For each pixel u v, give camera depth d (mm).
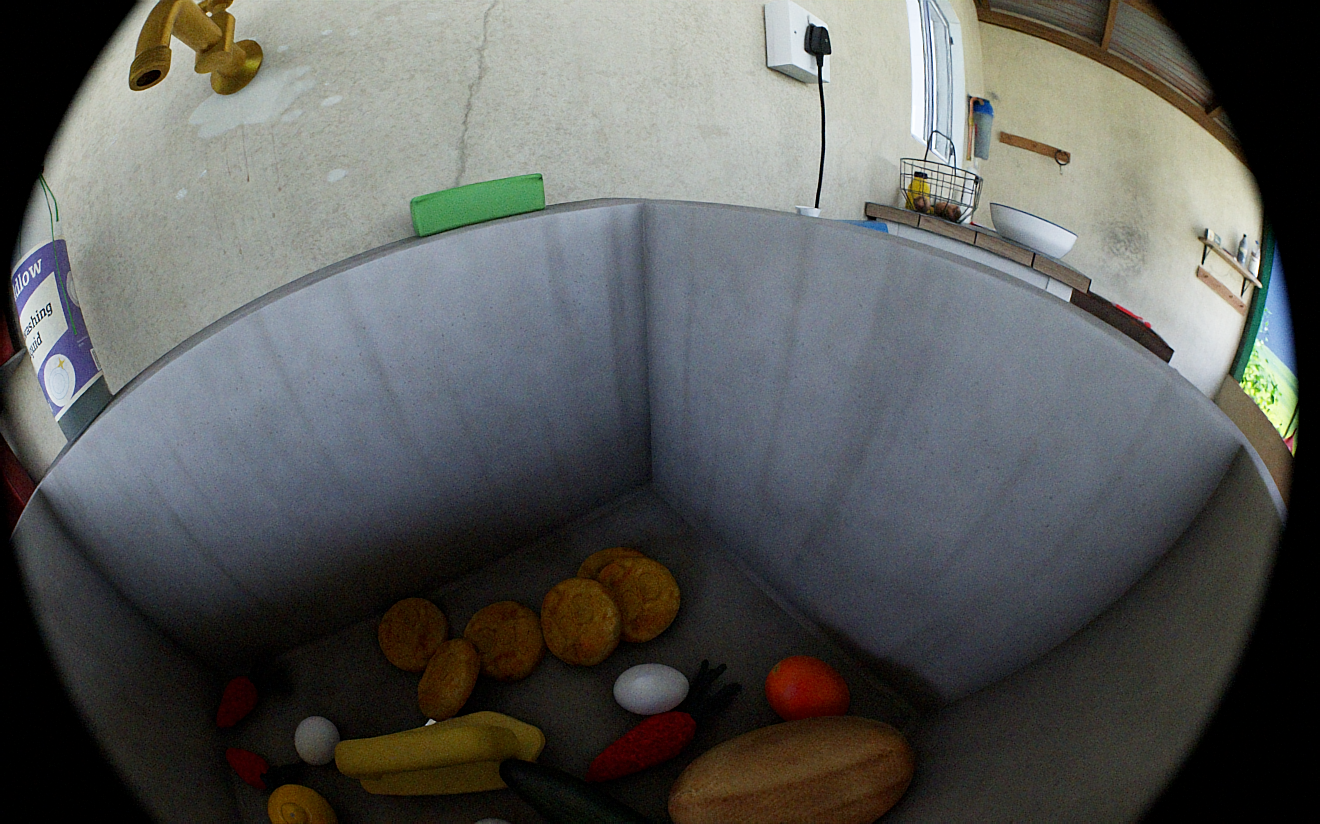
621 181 365
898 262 133
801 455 226
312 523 200
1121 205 666
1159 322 656
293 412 169
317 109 154
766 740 153
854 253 150
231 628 154
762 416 244
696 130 379
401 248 187
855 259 151
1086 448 77
